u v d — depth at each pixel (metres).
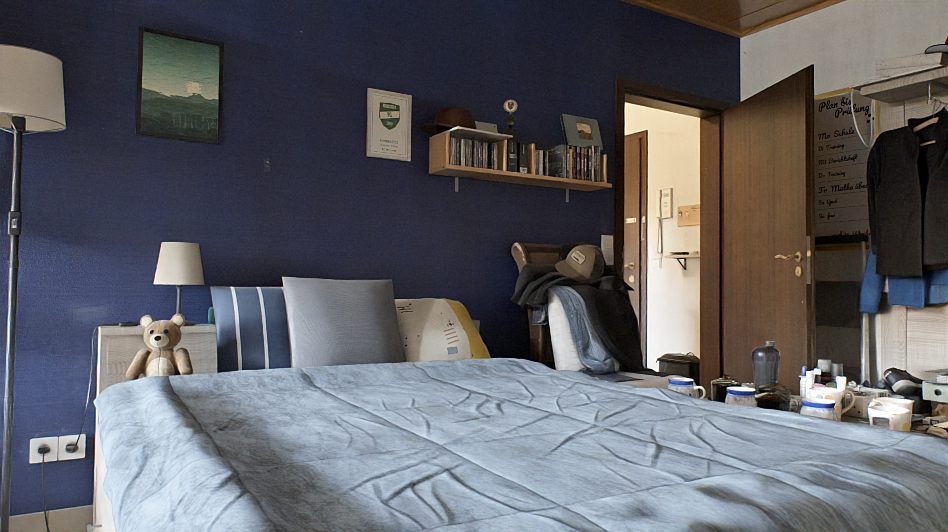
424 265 3.089
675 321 4.709
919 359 3.347
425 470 1.126
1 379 2.248
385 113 2.994
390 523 0.877
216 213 2.618
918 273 3.085
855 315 3.646
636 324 3.173
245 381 2.008
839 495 1.050
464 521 0.891
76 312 2.365
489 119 3.294
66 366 2.346
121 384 1.926
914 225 3.104
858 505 1.035
